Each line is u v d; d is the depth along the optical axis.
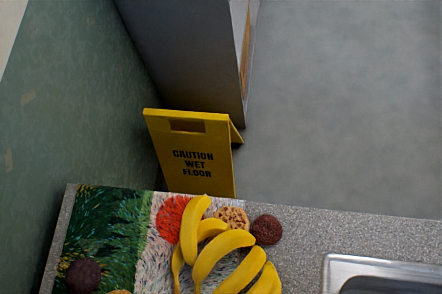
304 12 2.254
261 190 1.942
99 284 0.964
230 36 1.390
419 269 0.911
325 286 0.916
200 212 0.944
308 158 1.974
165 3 1.279
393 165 1.926
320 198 1.904
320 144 1.992
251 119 2.068
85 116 1.190
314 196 1.910
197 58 1.536
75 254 0.993
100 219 1.016
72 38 1.085
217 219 0.947
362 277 0.937
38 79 0.954
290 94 2.096
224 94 1.762
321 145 1.990
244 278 0.869
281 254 0.951
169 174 1.762
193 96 1.814
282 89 2.109
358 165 1.941
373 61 2.117
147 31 1.422
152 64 1.614
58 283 0.973
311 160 1.969
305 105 2.068
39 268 1.023
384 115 2.013
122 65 1.418
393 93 2.047
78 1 1.099
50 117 1.015
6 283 0.902
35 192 0.980
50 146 1.026
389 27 2.175
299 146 1.998
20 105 0.898
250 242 0.934
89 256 0.988
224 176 1.712
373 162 1.939
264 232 0.955
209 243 0.912
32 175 0.962
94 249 0.992
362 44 2.156
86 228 1.012
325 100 2.067
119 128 1.438
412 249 0.929
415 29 2.158
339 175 1.932
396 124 1.992
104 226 1.009
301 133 2.020
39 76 0.957
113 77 1.354
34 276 1.005
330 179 1.930
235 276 0.872
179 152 1.620
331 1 2.263
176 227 0.993
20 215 0.931
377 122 2.004
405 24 2.173
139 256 0.977
